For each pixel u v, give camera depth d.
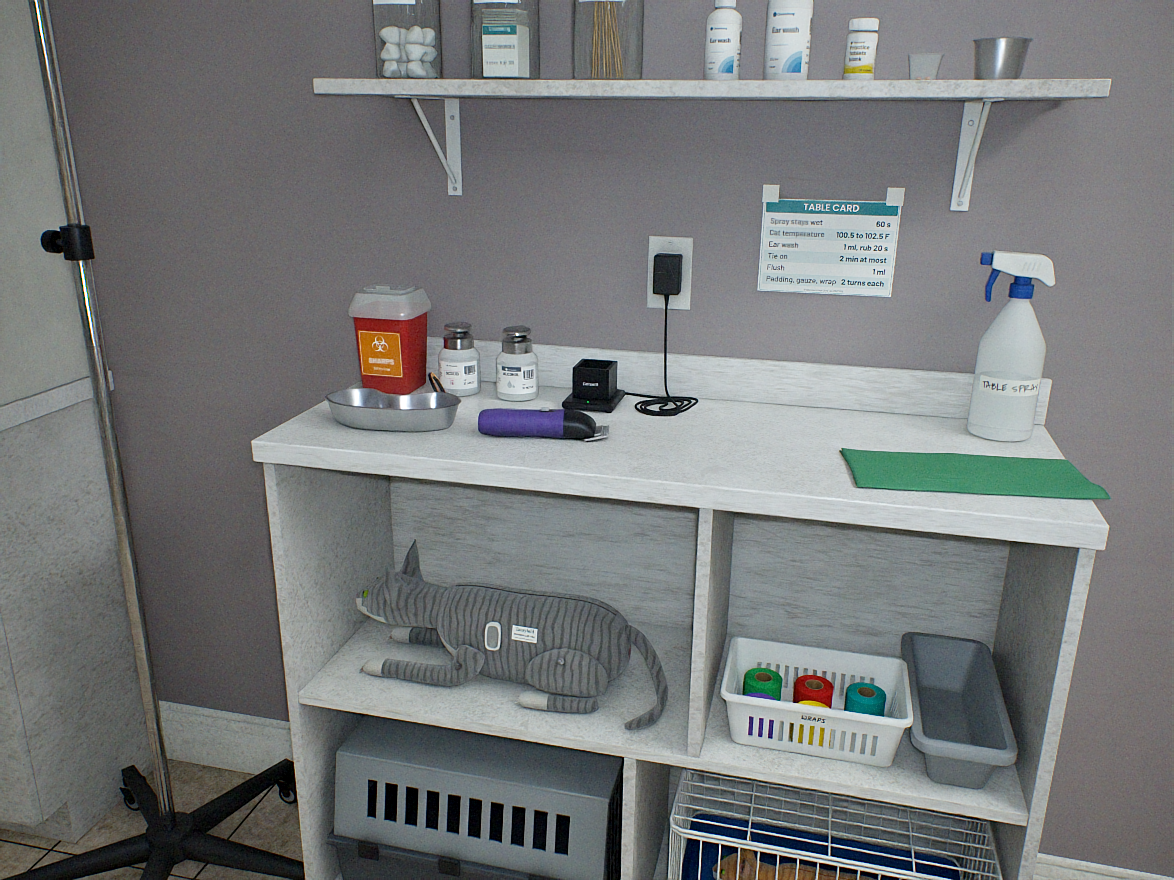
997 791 1.298
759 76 1.410
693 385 1.565
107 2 1.622
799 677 1.458
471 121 1.534
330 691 1.501
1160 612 1.511
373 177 1.603
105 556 1.888
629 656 1.486
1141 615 1.519
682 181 1.483
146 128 1.676
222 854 1.726
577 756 1.564
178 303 1.771
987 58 1.207
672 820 1.437
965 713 1.460
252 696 2.026
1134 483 1.460
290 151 1.625
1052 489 1.189
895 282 1.453
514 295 1.607
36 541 1.717
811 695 1.414
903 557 1.558
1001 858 1.389
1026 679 1.329
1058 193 1.363
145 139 1.684
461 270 1.616
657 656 1.471
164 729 2.097
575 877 1.498
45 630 1.757
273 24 1.564
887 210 1.421
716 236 1.496
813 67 1.388
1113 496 1.473
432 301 1.647
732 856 1.604
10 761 1.744
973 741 1.392
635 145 1.483
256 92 1.607
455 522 1.744
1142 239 1.355
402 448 1.321
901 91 1.172
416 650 1.617
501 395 1.545
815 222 1.451
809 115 1.409
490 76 1.365
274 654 1.976
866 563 1.576
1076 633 1.163
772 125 1.426
